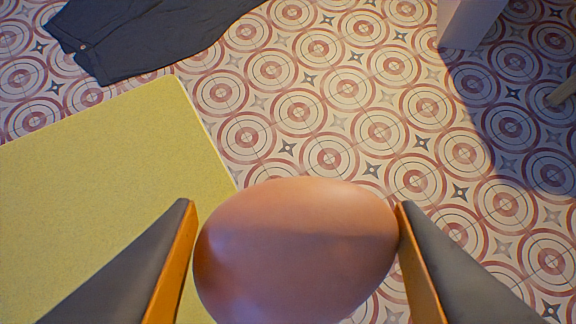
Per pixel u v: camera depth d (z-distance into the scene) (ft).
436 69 4.596
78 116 1.467
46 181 1.364
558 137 4.257
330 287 0.282
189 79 4.512
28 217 1.314
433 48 4.716
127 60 4.571
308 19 4.878
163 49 4.630
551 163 4.134
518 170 4.100
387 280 3.653
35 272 1.244
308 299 0.281
